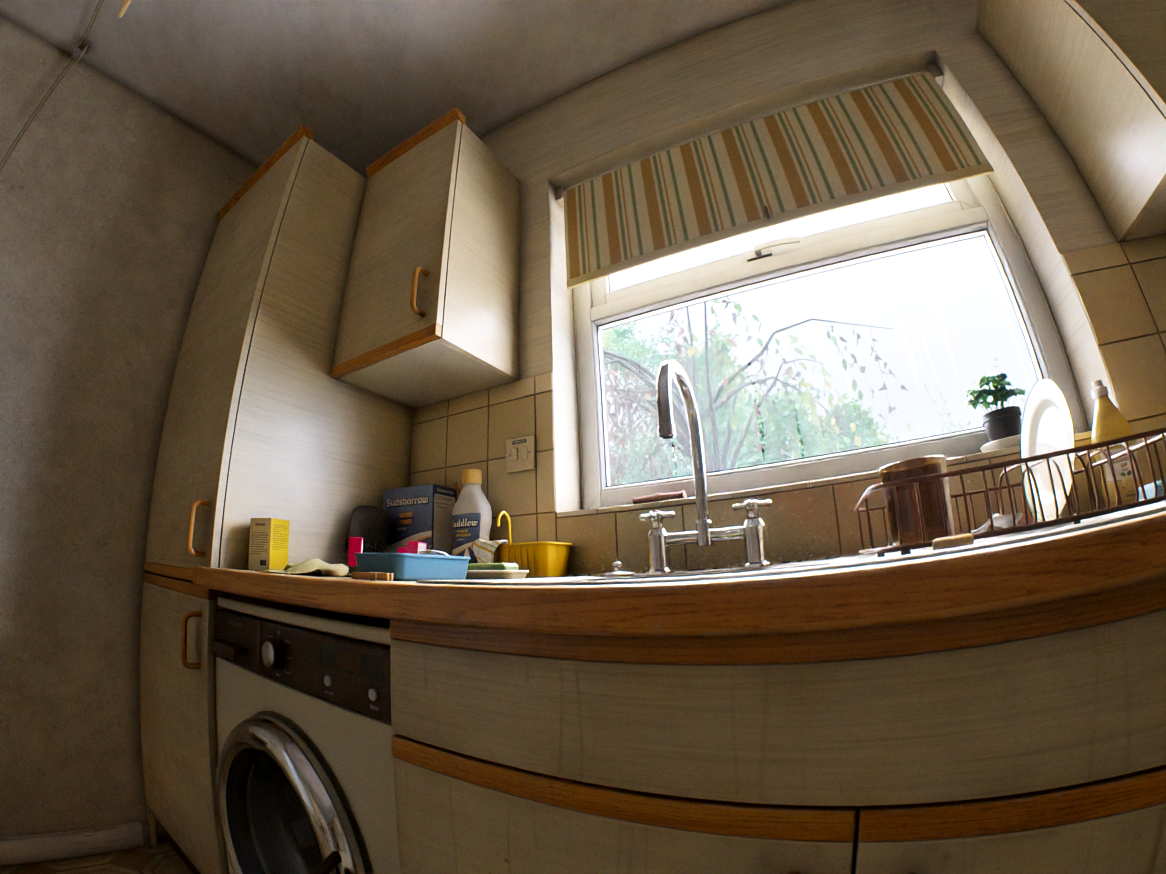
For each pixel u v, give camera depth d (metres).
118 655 1.034
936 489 0.713
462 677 0.476
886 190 0.900
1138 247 0.534
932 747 0.248
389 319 1.137
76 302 1.078
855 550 0.770
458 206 1.172
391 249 1.221
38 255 0.970
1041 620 0.229
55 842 0.680
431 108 1.550
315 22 1.157
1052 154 0.659
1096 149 0.539
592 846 0.356
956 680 0.254
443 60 1.360
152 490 1.236
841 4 1.007
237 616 0.789
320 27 1.177
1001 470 0.653
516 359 1.292
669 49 1.308
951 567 0.249
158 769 0.901
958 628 0.262
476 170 1.275
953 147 0.825
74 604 0.963
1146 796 0.140
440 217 1.137
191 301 1.429
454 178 1.178
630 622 0.359
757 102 1.111
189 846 0.755
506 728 0.434
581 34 1.286
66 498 1.003
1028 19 0.563
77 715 0.879
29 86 0.877
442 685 0.487
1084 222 0.612
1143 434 0.271
